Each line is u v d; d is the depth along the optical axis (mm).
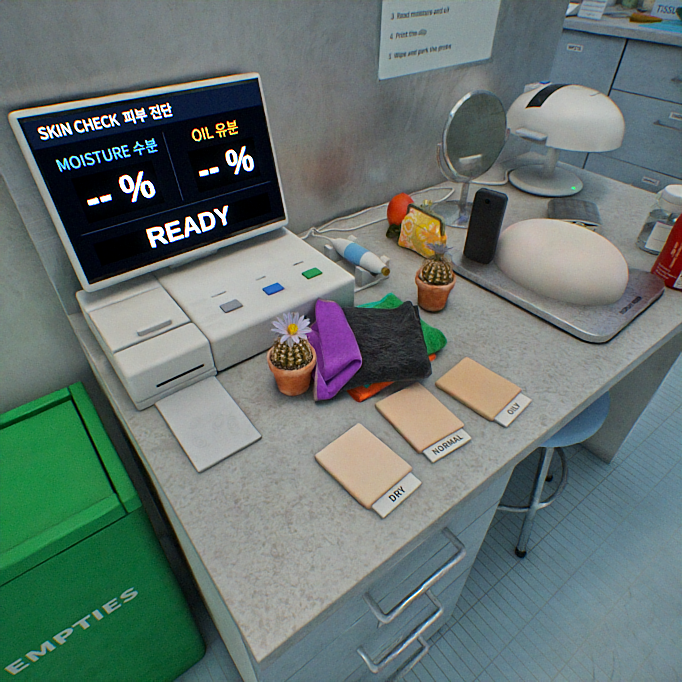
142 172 623
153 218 650
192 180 664
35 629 649
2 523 605
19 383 798
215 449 540
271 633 406
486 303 755
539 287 738
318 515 486
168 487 510
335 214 956
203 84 633
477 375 623
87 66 583
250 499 500
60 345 806
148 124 609
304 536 470
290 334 558
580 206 946
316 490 508
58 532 588
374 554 457
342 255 813
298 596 428
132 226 638
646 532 1268
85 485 646
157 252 668
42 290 741
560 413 587
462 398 594
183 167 651
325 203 925
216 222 703
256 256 742
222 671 1033
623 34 1857
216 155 671
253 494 504
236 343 625
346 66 796
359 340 630
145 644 857
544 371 642
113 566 678
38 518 610
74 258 612
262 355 665
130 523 649
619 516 1302
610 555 1222
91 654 767
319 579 439
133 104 592
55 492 638
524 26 997
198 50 648
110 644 786
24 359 781
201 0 619
